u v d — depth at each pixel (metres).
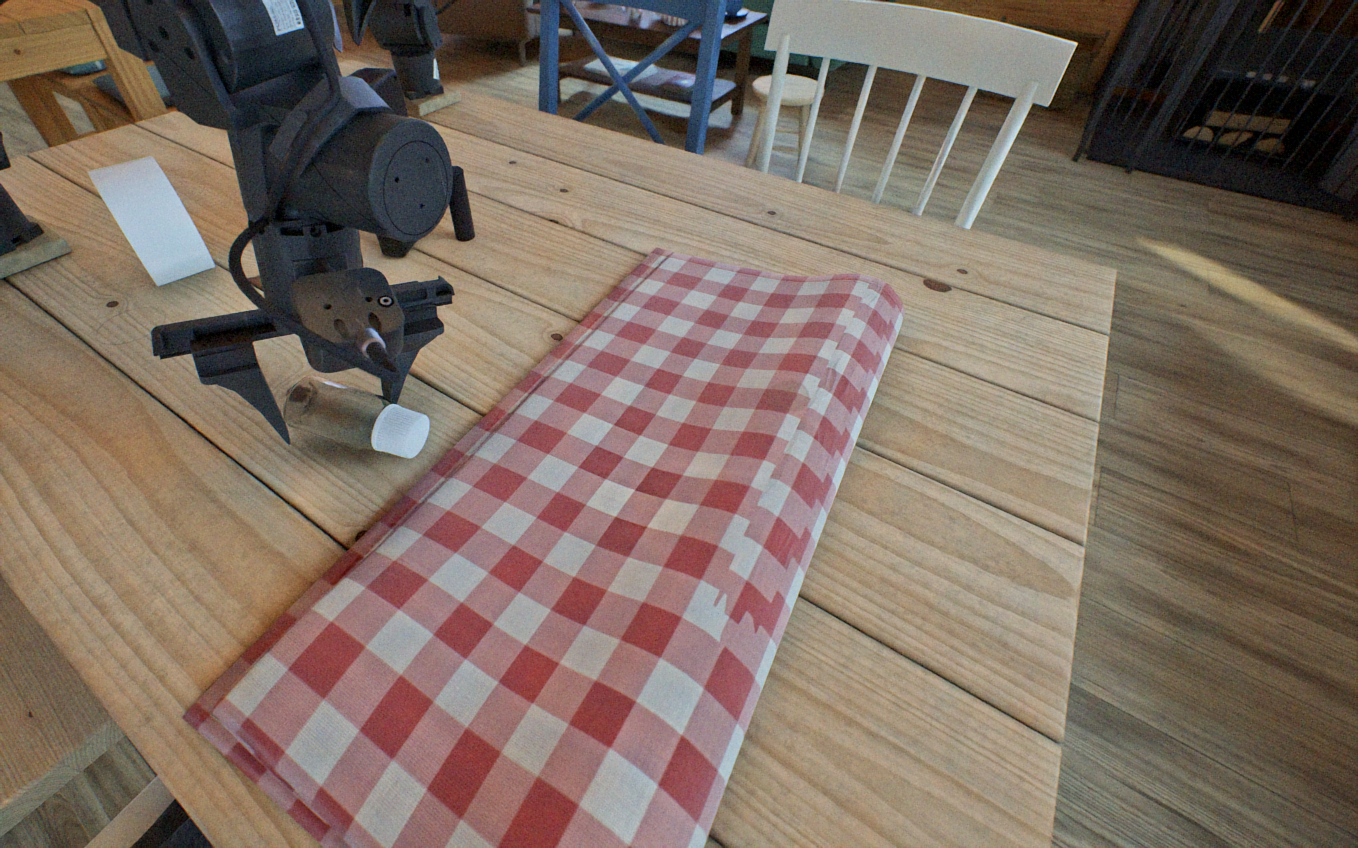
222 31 0.263
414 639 0.307
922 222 0.675
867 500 0.400
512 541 0.355
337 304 0.308
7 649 0.607
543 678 0.292
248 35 0.272
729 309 0.529
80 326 0.525
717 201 0.706
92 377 0.479
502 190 0.722
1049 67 0.835
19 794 0.520
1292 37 2.308
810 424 0.394
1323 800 0.902
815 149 2.641
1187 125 2.709
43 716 0.562
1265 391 1.549
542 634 0.311
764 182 0.744
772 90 1.059
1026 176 2.464
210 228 0.649
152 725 0.298
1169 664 1.045
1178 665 1.044
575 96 3.101
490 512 0.372
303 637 0.309
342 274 0.321
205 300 0.555
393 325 0.312
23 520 0.382
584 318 0.541
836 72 3.436
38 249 0.587
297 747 0.276
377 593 0.326
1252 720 0.982
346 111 0.286
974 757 0.292
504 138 0.836
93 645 0.326
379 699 0.287
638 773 0.251
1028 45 0.841
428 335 0.406
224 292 0.564
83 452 0.423
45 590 0.349
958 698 0.311
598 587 0.327
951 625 0.339
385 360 0.282
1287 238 2.119
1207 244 2.083
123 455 0.422
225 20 0.262
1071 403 0.469
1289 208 2.284
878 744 0.295
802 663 0.323
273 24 0.280
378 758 0.273
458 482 0.394
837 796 0.279
